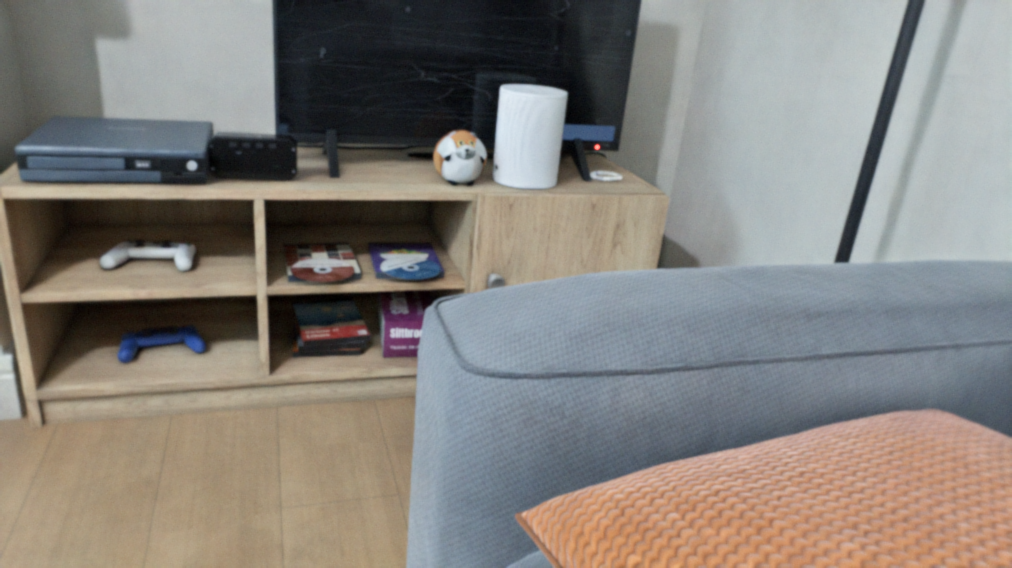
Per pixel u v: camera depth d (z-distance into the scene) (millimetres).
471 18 1425
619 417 569
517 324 572
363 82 1413
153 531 1118
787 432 634
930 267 753
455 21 1419
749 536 427
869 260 1340
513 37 1464
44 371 1347
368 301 1771
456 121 1497
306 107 1400
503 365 545
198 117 1571
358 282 1406
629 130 1882
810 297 647
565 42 1499
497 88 1495
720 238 1780
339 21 1358
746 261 1686
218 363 1440
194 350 1451
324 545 1126
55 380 1331
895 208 1281
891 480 471
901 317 665
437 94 1464
